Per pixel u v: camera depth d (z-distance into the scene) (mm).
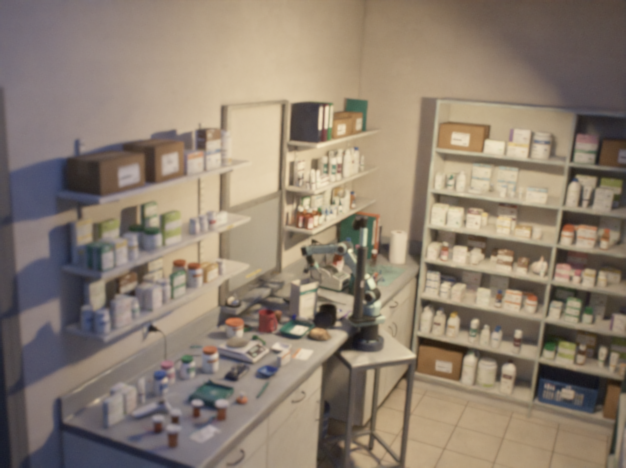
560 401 4497
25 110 2229
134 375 2961
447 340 4707
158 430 2575
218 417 2685
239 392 2886
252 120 3577
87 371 2712
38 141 2299
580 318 4441
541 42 4312
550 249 4562
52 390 2550
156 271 2914
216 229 3051
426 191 4848
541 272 4364
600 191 4140
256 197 3751
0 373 2322
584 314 4341
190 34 2971
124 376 2898
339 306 3905
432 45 4599
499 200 4341
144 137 2800
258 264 3855
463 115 4601
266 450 2909
